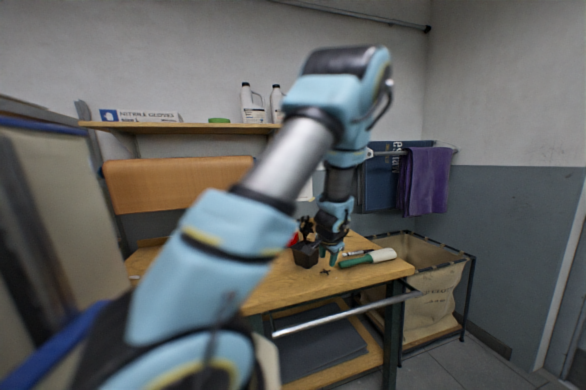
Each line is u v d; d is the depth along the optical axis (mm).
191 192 710
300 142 202
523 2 826
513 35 867
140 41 830
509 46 884
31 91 767
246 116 877
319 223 487
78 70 794
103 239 321
